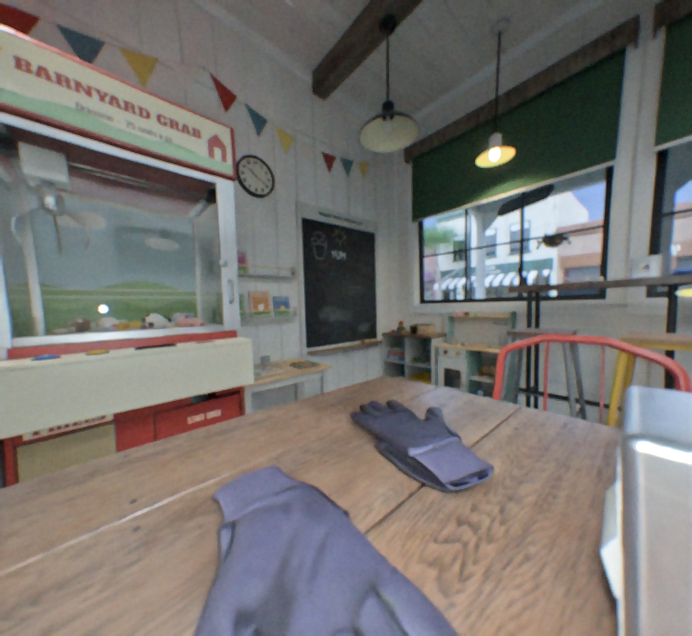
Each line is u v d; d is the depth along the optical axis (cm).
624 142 186.3
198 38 185.8
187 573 20.4
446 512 25.3
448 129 262.1
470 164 255.9
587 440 37.8
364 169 289.0
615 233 190.7
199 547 22.4
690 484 10.7
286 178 230.4
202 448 37.8
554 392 222.3
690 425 12.6
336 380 273.7
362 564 18.6
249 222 210.8
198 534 23.6
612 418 140.6
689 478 10.7
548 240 412.1
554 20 210.4
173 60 176.8
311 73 241.9
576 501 26.6
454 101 267.8
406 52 228.1
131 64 162.5
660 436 11.6
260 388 171.2
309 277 247.2
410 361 292.1
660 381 181.8
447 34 215.6
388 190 316.9
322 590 17.1
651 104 177.9
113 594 19.4
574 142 201.8
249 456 35.5
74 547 23.3
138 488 30.0
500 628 16.7
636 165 182.9
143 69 166.3
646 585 11.7
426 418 42.5
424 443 33.1
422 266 313.2
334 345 267.6
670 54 170.9
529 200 257.2
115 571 21.0
